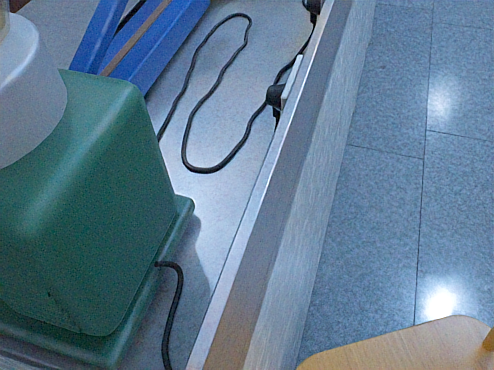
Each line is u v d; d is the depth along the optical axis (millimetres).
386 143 1772
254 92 724
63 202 316
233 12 897
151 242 459
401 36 2281
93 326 399
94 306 380
